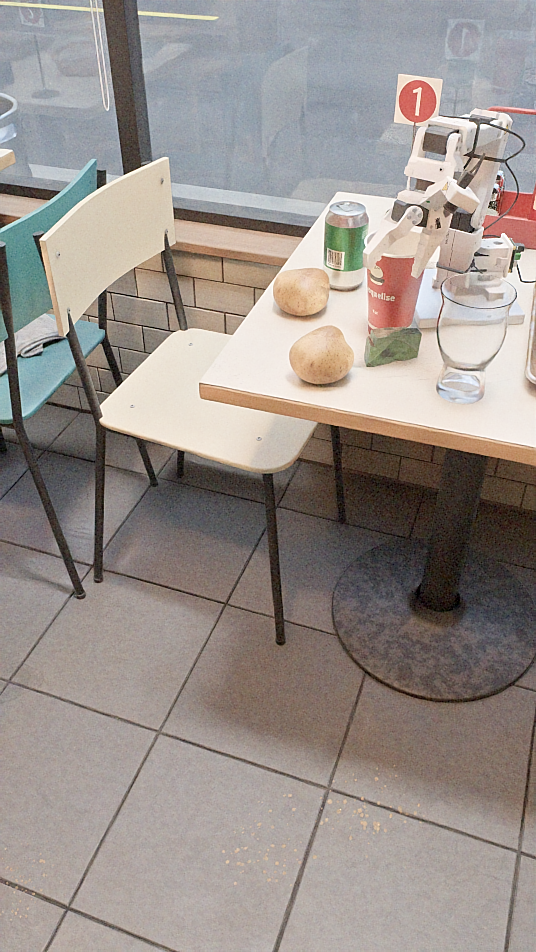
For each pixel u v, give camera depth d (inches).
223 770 55.79
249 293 70.87
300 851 51.47
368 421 38.82
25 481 79.42
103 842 52.11
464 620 64.36
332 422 39.59
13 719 58.92
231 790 54.66
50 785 54.97
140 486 78.78
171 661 62.84
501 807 53.65
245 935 47.68
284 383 40.70
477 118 36.82
